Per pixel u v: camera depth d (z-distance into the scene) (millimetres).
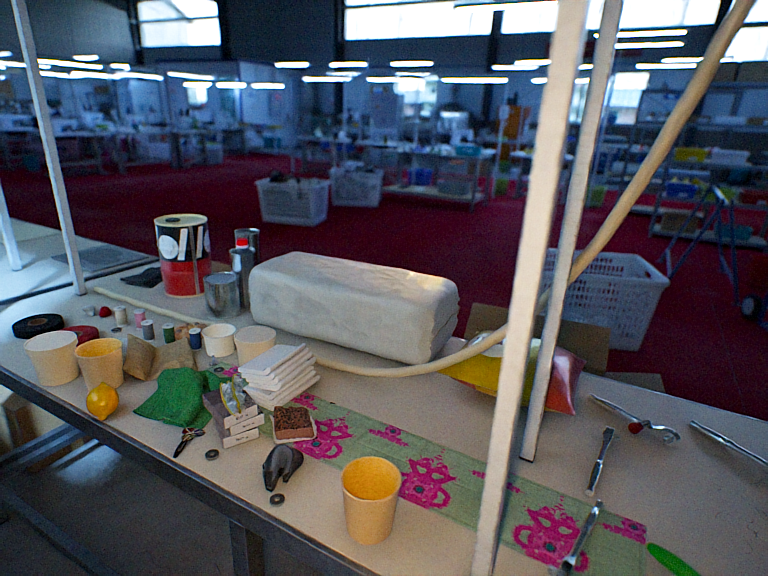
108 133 8809
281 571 1476
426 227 5922
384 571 683
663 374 2709
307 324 1307
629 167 10321
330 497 808
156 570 1465
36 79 1348
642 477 883
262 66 14867
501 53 13399
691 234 5665
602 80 662
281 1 16377
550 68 426
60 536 1358
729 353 2989
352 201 7025
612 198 8621
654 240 5722
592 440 977
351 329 1246
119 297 1549
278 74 15548
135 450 917
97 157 8865
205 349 1275
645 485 864
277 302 1332
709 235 5649
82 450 1950
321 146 14656
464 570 689
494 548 644
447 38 13910
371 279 1287
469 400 1096
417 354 1177
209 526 1623
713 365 2833
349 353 1284
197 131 10230
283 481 834
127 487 1773
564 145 452
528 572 690
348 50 15684
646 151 6888
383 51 15098
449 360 987
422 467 881
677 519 793
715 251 5340
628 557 719
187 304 1554
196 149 11086
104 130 9151
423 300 1162
